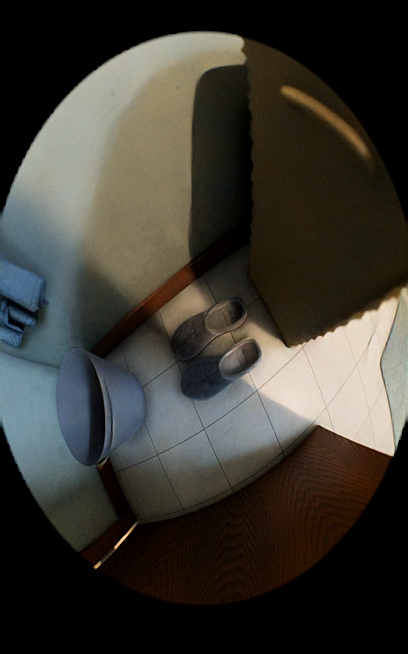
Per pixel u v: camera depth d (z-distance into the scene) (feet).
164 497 1.448
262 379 1.581
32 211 0.425
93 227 0.822
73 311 1.153
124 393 1.316
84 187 0.607
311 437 1.230
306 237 0.647
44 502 0.459
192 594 0.327
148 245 1.235
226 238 1.685
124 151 0.617
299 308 1.032
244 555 0.536
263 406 1.518
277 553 0.422
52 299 0.903
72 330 1.287
